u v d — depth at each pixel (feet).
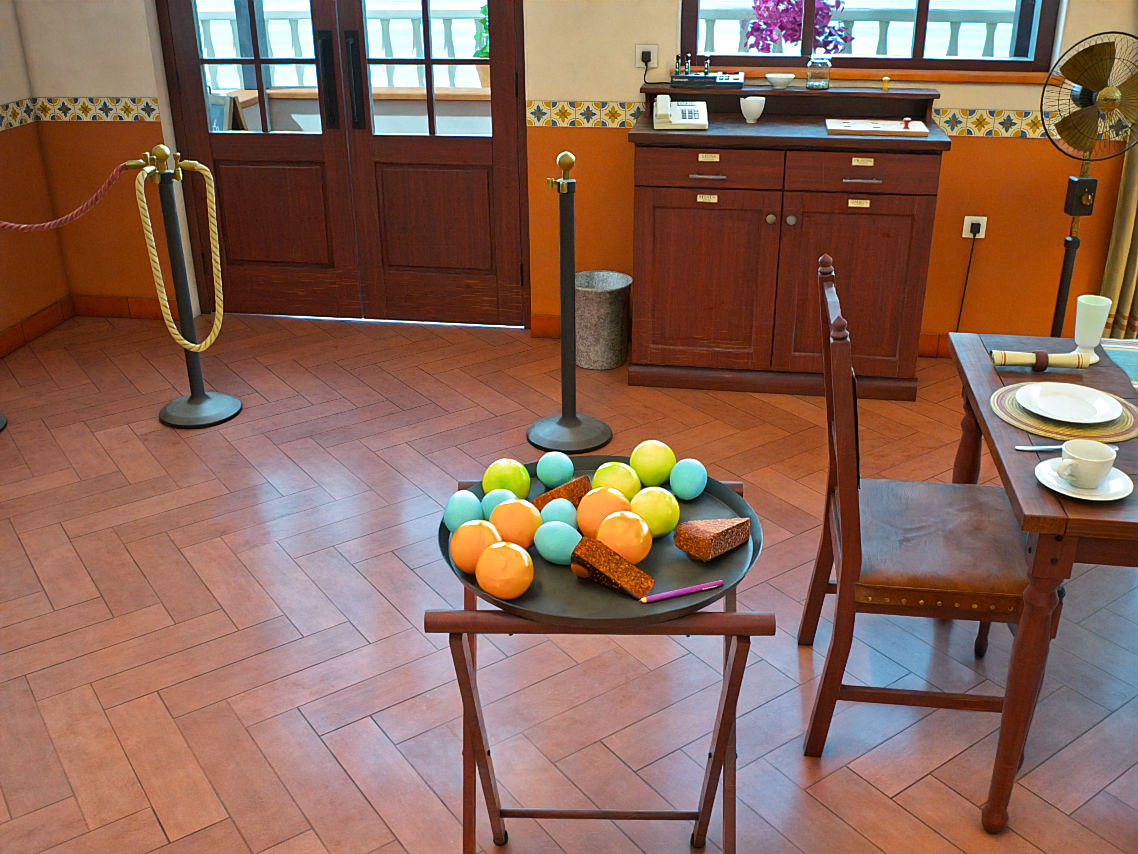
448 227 15.637
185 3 14.932
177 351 15.388
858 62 13.865
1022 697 6.591
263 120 15.453
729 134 12.521
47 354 15.349
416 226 15.711
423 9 14.460
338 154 15.453
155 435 12.847
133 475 11.912
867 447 12.355
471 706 5.414
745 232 12.988
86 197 16.057
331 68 14.958
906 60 13.758
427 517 11.009
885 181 12.471
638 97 14.156
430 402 13.645
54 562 10.281
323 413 13.374
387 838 7.130
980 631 8.733
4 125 14.994
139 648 9.040
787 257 13.021
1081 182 12.115
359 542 10.576
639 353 13.837
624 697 8.421
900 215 12.613
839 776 7.604
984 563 7.243
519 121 14.837
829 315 7.035
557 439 12.359
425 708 8.325
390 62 14.823
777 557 10.247
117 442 12.682
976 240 14.166
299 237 16.084
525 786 7.557
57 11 14.973
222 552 10.428
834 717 8.174
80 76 15.306
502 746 7.931
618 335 14.433
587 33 13.936
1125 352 8.136
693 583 5.038
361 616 9.444
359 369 14.681
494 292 15.910
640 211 13.094
